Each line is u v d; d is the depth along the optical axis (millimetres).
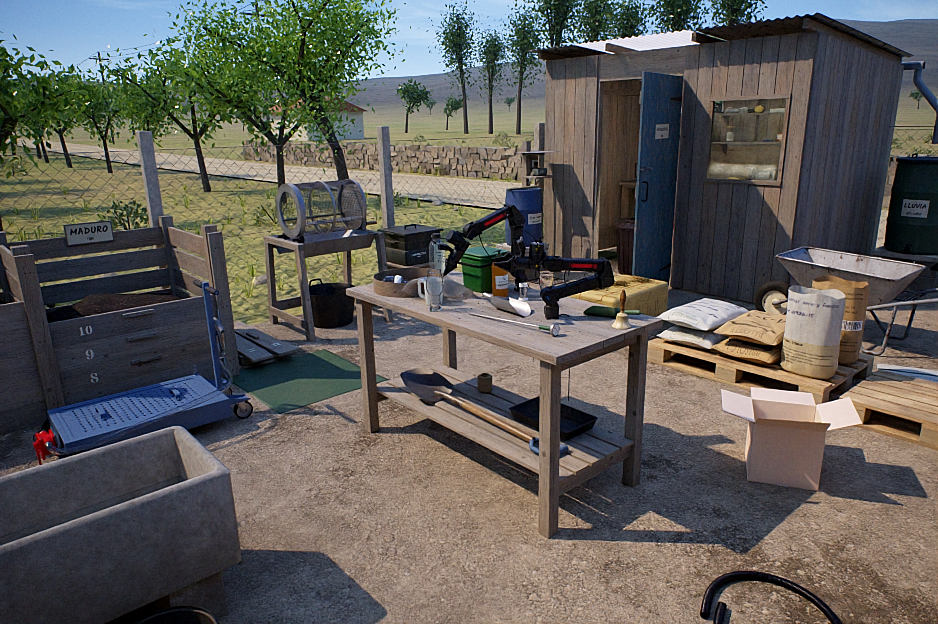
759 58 5607
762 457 3081
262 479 3234
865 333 5224
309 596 2425
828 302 3816
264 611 2355
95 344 3988
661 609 2329
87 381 4000
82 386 3987
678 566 2550
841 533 2734
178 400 3738
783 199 5693
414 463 3357
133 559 2051
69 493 2313
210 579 2272
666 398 4080
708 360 4345
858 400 3655
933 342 4990
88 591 1980
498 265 2801
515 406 3283
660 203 6127
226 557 2262
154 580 2109
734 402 3213
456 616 2313
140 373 4194
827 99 5573
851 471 3207
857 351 4157
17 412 3790
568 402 4049
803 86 5392
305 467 3339
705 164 6149
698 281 6461
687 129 6226
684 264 6539
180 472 2555
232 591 2460
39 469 2244
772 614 2297
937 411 3503
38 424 3872
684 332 4582
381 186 6380
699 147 6172
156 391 3874
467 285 3441
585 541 2711
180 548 2145
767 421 2955
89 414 3579
